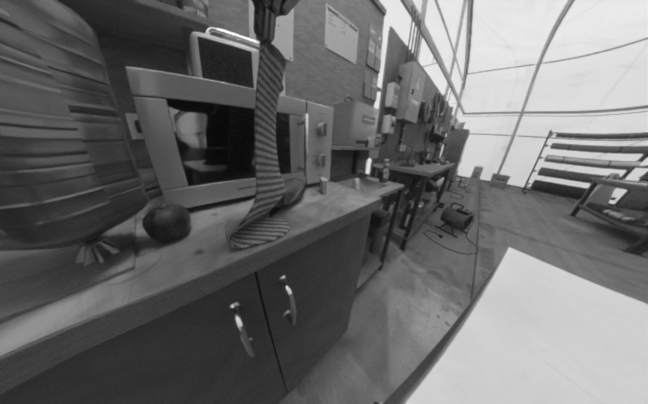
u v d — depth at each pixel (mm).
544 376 69
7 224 85
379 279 1174
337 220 316
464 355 82
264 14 181
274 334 328
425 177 1219
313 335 479
